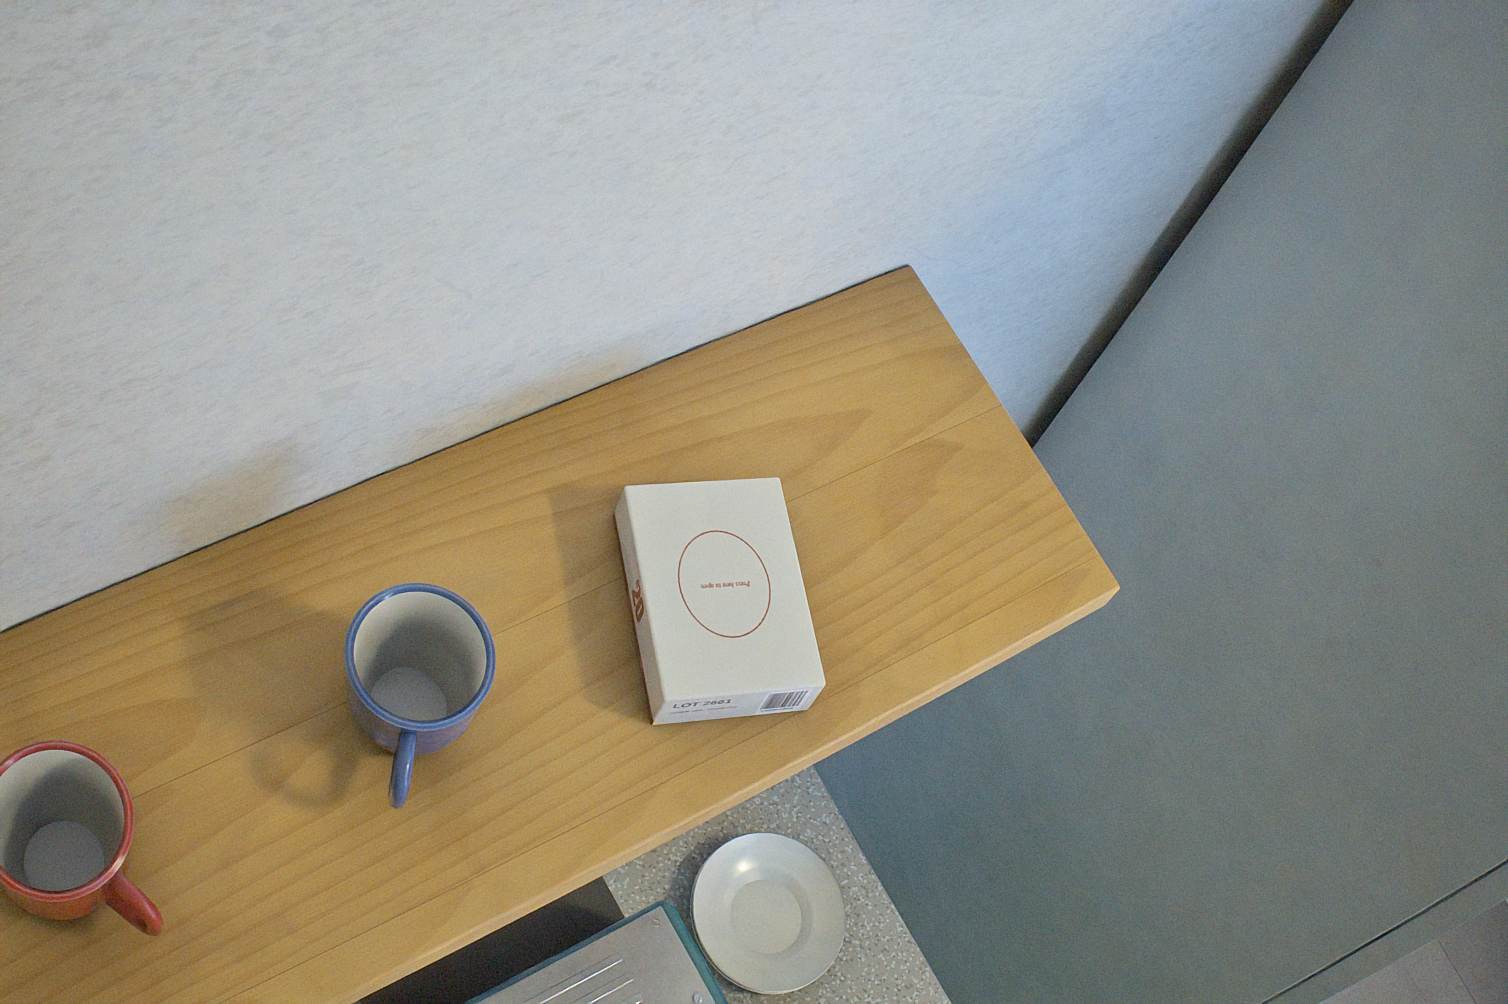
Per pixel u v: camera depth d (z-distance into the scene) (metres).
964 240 0.984
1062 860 1.502
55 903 0.651
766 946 1.311
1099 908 1.478
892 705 0.842
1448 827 1.101
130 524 0.739
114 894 0.689
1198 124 1.029
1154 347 1.197
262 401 0.719
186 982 0.702
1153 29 0.886
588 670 0.811
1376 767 1.143
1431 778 1.102
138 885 0.714
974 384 0.940
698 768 0.803
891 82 0.786
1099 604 0.910
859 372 0.924
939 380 0.935
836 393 0.915
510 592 0.819
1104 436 1.274
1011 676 1.477
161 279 0.611
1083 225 1.065
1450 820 1.098
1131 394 1.234
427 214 0.673
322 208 0.632
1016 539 0.902
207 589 0.781
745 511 0.836
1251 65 0.997
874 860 1.792
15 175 0.523
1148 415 1.226
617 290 0.811
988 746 1.542
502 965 1.030
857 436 0.906
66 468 0.675
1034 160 0.944
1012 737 1.506
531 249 0.738
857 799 1.779
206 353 0.666
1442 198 0.949
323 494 0.816
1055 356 1.249
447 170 0.656
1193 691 1.282
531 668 0.804
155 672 0.758
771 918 1.322
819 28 0.715
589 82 0.659
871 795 1.751
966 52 0.800
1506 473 0.974
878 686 0.845
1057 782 1.470
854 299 0.945
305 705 0.769
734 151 0.763
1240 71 0.996
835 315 0.937
